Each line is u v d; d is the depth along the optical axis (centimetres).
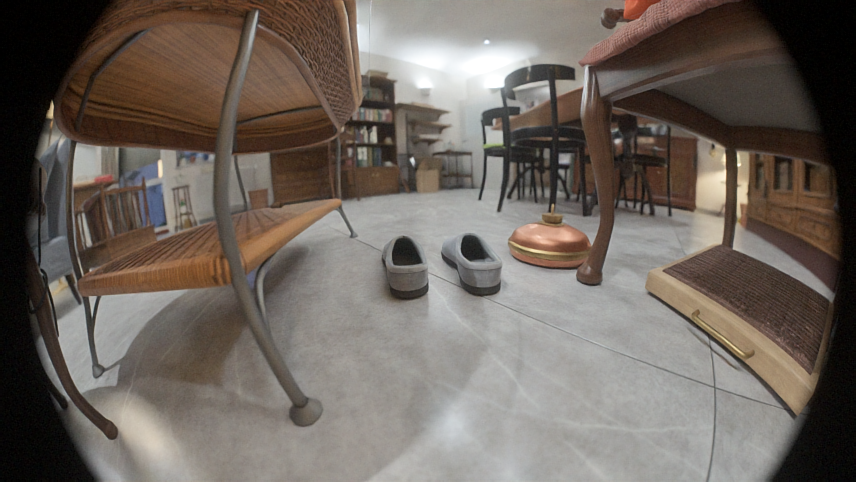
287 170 257.3
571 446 12.5
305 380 20.7
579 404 16.3
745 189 121.7
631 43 15.3
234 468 9.1
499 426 15.8
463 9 209.8
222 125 12.0
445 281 44.9
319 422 16.0
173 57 14.1
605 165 32.4
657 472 7.0
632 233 77.2
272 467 10.6
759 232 66.0
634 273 41.5
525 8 191.7
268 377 20.2
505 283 42.6
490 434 15.2
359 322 32.0
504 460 12.7
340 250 68.6
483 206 162.2
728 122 21.6
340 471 11.8
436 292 40.6
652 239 67.6
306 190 279.8
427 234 83.8
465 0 189.9
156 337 20.9
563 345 24.7
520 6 189.3
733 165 25.2
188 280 12.9
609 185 33.2
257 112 54.6
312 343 26.9
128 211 49.7
